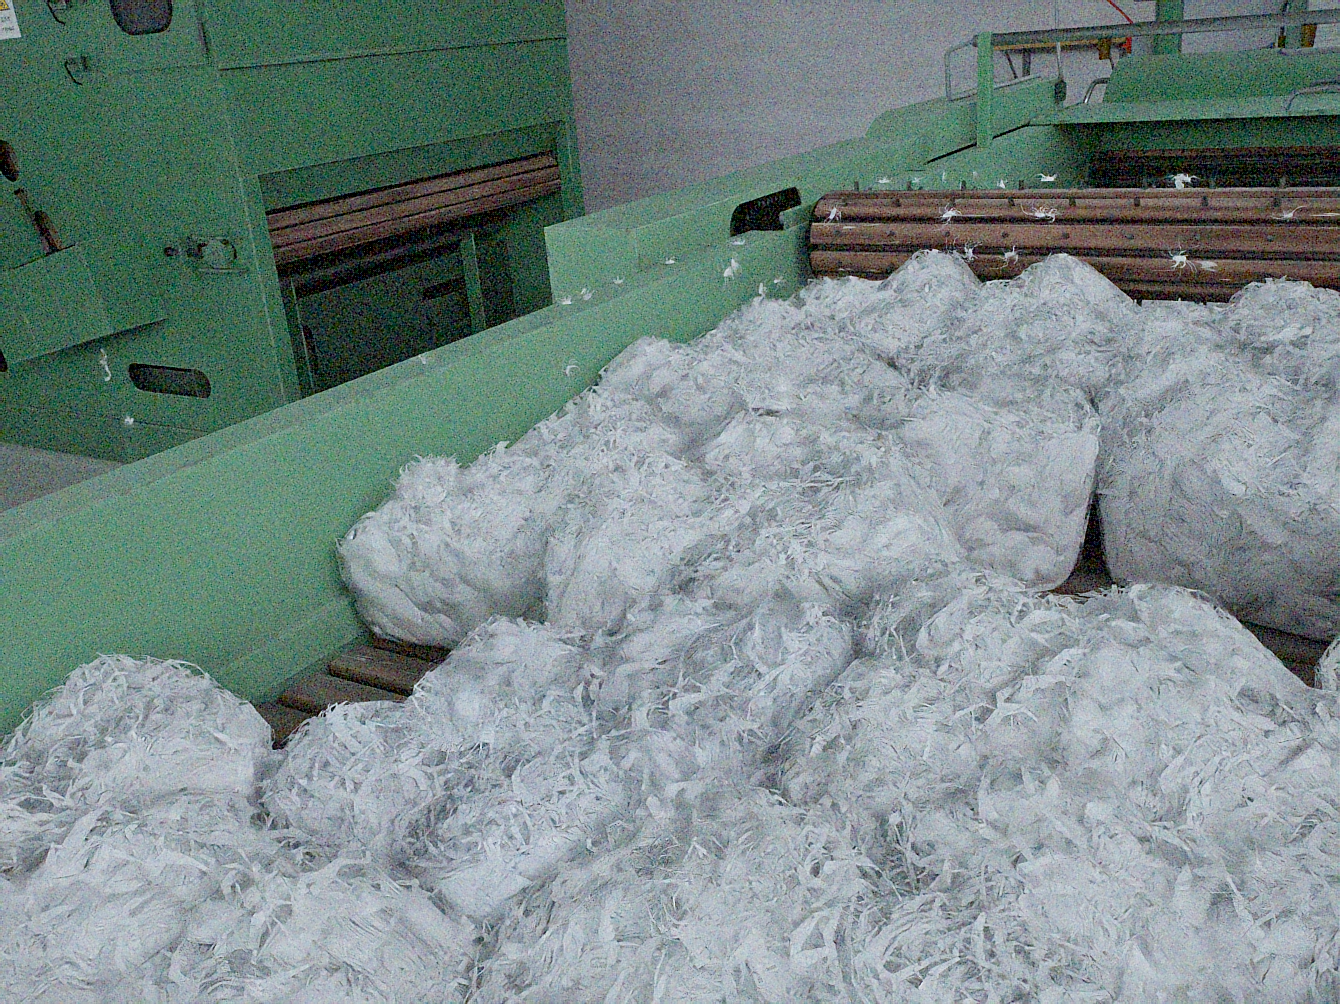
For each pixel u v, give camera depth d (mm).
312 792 556
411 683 958
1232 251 1359
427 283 4225
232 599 925
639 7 5533
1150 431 943
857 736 525
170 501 868
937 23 4880
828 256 1608
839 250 1607
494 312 4543
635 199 5897
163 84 3109
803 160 1929
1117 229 1413
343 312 3918
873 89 5107
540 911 470
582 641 774
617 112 5782
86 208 3451
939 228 1522
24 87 3406
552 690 637
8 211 3651
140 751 557
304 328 4505
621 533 800
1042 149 2553
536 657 697
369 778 556
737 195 1615
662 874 434
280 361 3265
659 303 1378
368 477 1029
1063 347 1146
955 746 518
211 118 3062
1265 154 2743
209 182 3148
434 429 1090
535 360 1201
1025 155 2459
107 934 462
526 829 501
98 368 3692
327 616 995
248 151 3100
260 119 3119
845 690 546
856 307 1394
